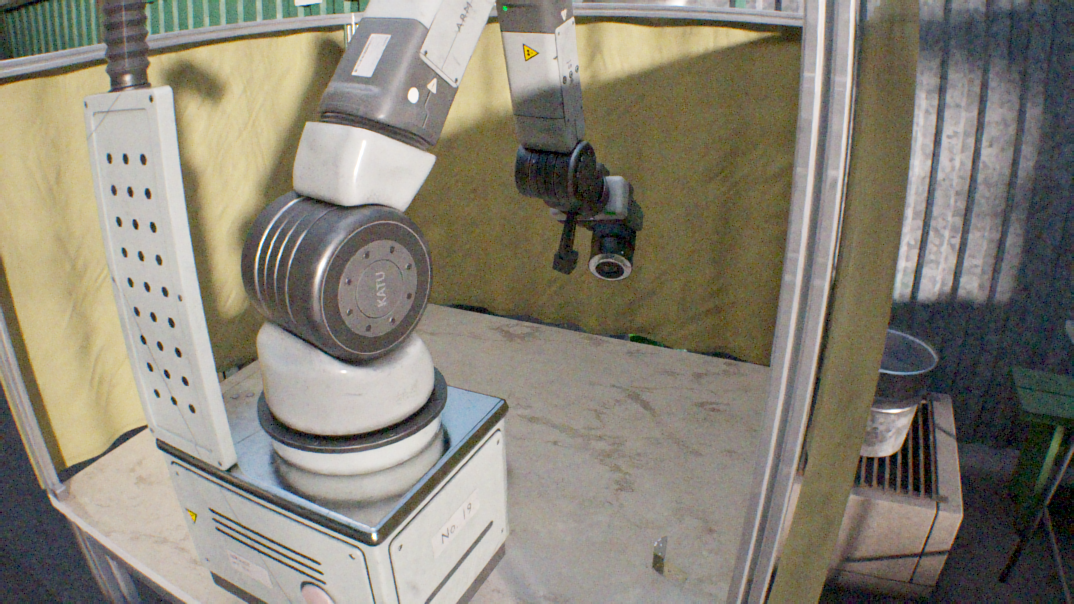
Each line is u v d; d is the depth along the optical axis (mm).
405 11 498
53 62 718
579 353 1241
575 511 849
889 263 282
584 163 755
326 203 504
